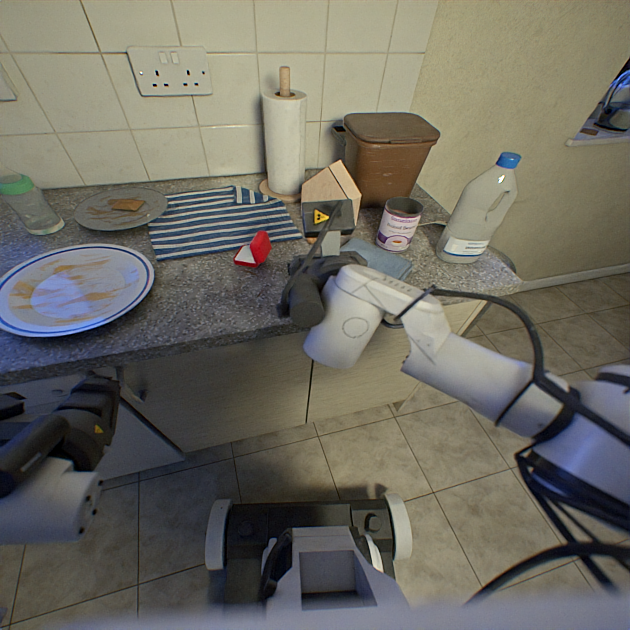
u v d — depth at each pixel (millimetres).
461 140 1041
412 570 1062
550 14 816
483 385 298
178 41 673
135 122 768
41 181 818
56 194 824
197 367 695
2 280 590
